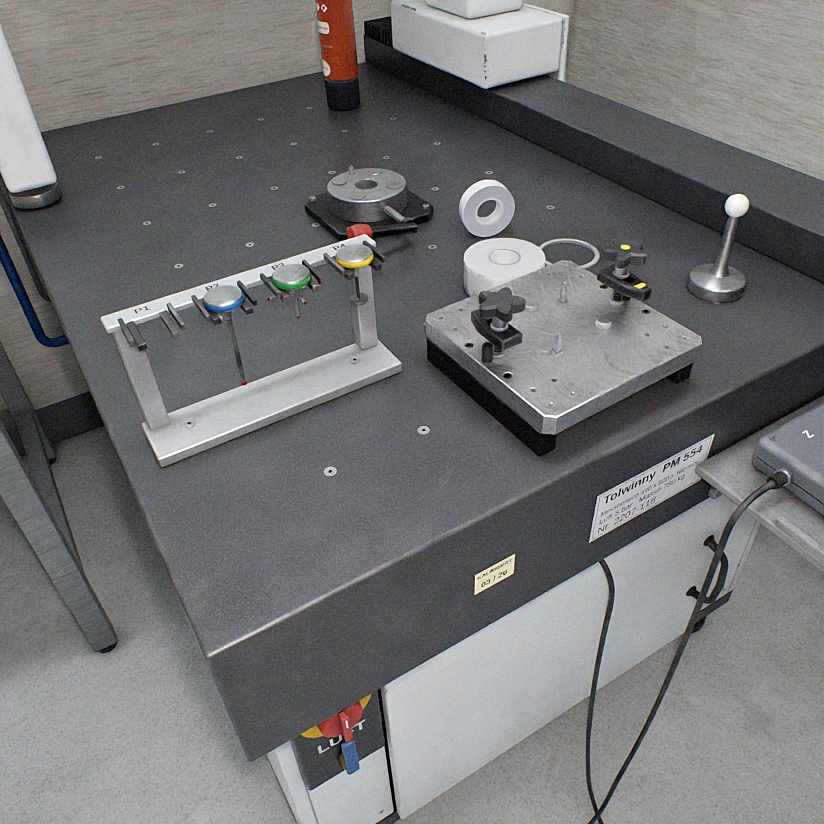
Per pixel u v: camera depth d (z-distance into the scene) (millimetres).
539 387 664
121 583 1560
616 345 707
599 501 712
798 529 693
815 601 1459
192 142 1298
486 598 702
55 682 1393
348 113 1378
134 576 1573
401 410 727
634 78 1906
